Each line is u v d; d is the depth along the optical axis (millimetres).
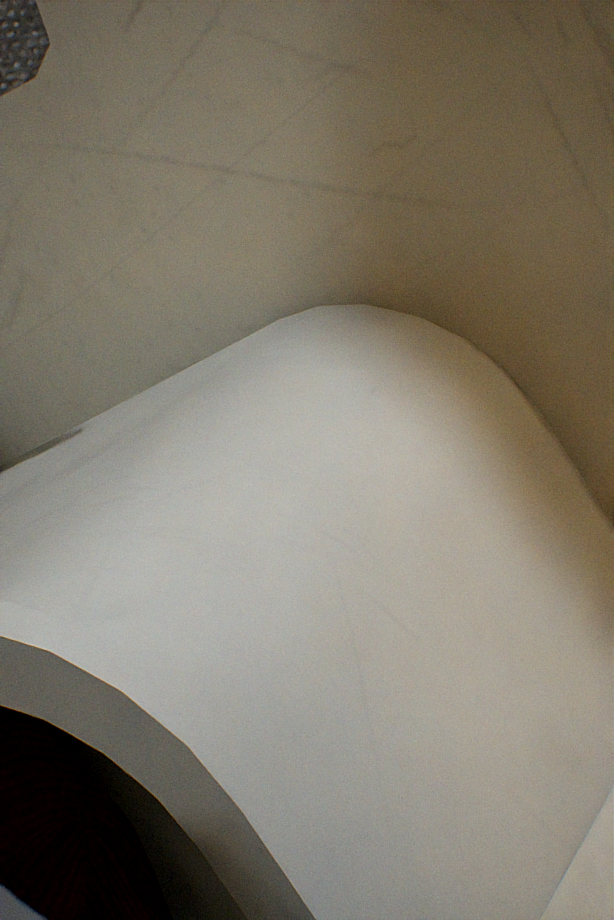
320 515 184
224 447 190
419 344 208
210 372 215
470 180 209
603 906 191
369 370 203
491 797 185
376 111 210
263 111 216
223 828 157
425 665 184
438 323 218
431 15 202
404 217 214
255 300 228
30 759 261
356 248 219
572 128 201
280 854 157
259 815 157
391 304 220
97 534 179
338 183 216
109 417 230
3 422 253
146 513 181
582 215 205
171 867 273
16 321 244
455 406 203
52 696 159
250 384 202
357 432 194
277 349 208
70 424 248
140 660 158
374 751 175
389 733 178
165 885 275
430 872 175
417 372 204
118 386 242
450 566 192
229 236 225
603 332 210
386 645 181
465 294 215
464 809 181
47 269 239
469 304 216
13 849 256
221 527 179
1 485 232
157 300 234
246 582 175
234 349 220
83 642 158
